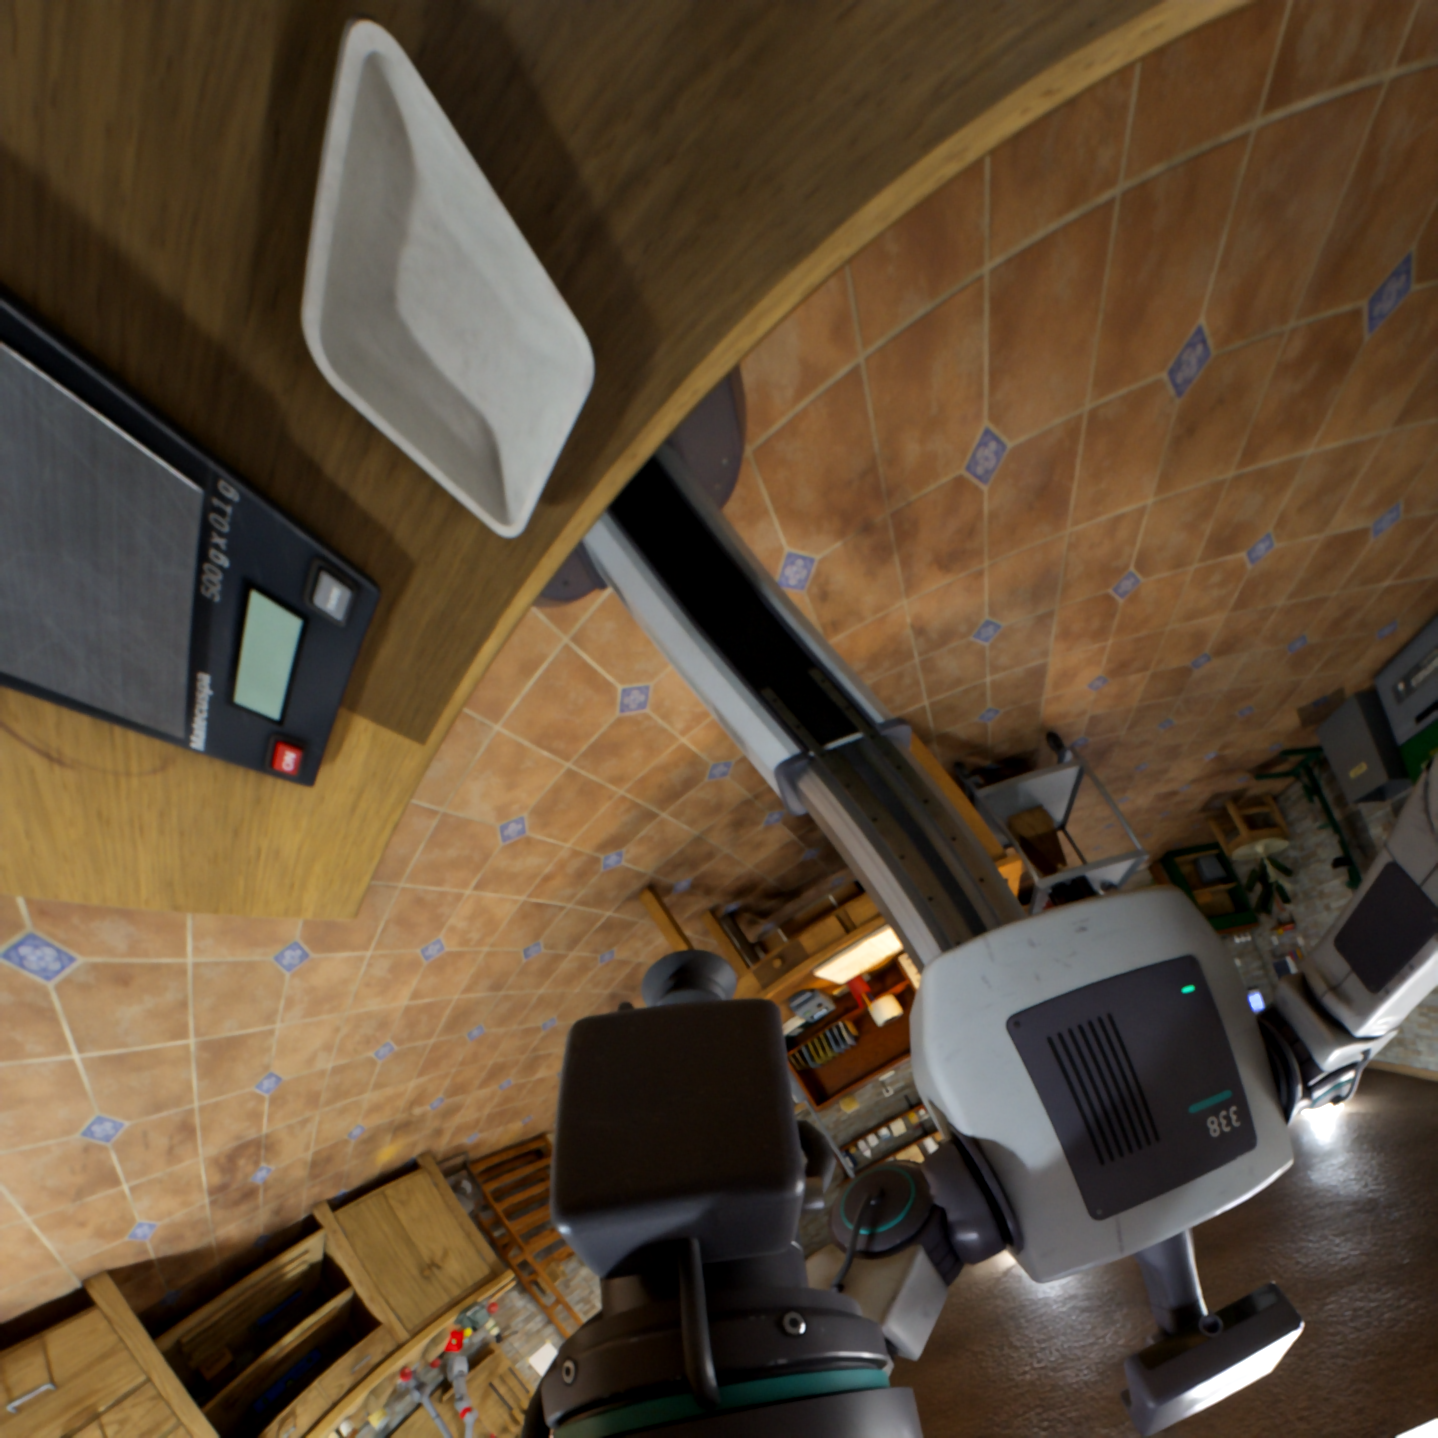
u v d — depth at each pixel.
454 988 0.790
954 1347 2.073
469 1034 1.071
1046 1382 1.572
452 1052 1.075
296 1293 1.016
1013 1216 0.363
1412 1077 1.939
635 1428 0.055
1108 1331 1.613
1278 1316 0.400
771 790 0.786
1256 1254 1.500
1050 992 0.257
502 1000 1.055
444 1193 1.591
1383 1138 1.606
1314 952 0.205
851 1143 4.433
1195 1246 1.742
